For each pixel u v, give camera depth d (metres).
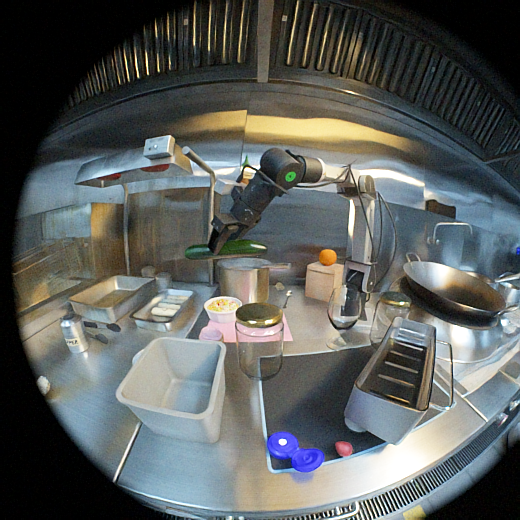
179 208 0.771
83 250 0.501
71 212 0.448
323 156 0.920
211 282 0.830
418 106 0.768
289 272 0.917
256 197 0.338
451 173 1.047
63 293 0.357
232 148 0.845
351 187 0.474
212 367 0.298
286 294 0.794
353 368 0.377
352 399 0.203
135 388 0.173
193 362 0.291
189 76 0.591
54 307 0.299
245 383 0.324
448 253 1.050
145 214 0.743
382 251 0.964
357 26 0.426
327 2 0.333
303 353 0.431
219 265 0.668
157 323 0.412
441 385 0.286
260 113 0.815
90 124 0.586
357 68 0.639
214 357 0.296
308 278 0.784
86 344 0.269
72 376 0.179
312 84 0.730
